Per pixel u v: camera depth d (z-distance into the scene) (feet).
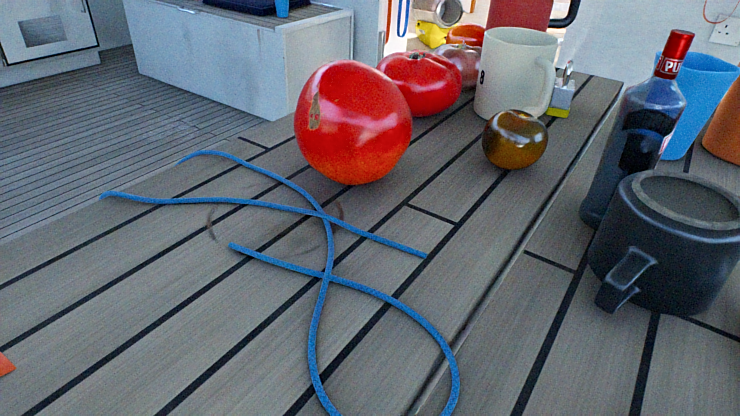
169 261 1.078
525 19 2.026
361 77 1.219
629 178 1.076
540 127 1.406
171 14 7.641
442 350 0.911
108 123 7.095
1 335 0.886
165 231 1.168
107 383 0.814
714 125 1.679
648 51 5.785
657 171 1.088
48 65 8.513
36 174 5.824
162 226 1.184
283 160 1.494
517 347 0.926
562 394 0.845
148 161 6.223
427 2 11.037
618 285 0.947
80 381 0.815
